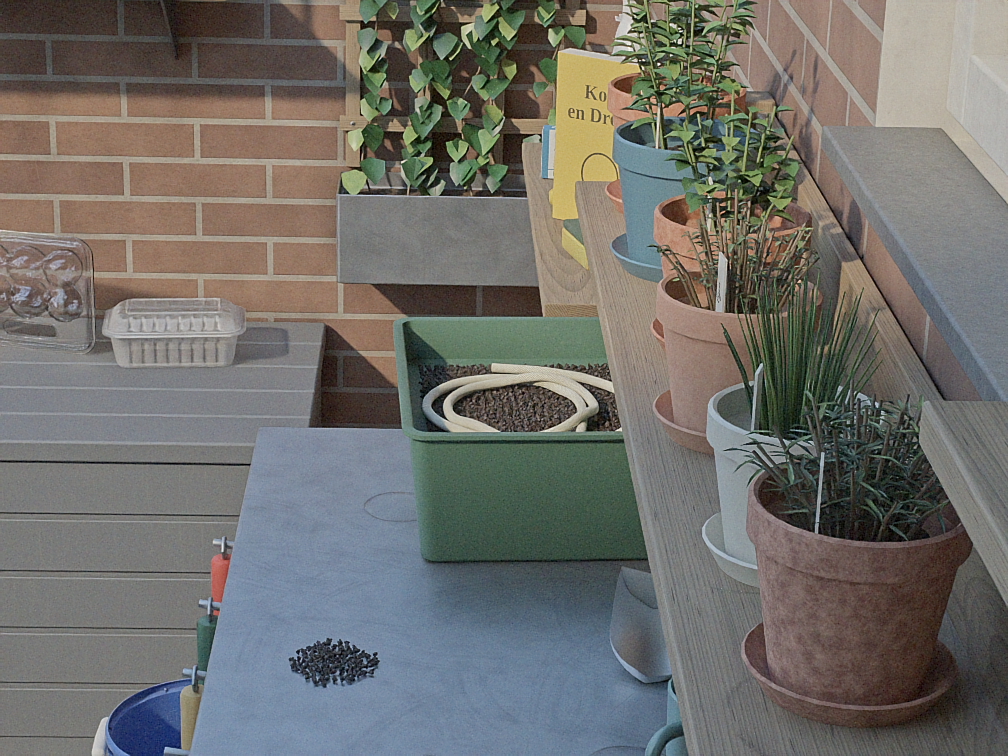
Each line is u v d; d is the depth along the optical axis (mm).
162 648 3094
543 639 1801
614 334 1672
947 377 1373
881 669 1106
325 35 3305
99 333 3381
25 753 3152
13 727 3132
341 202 3258
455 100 3309
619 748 1639
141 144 3357
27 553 3037
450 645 1787
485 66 3277
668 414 1496
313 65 3321
